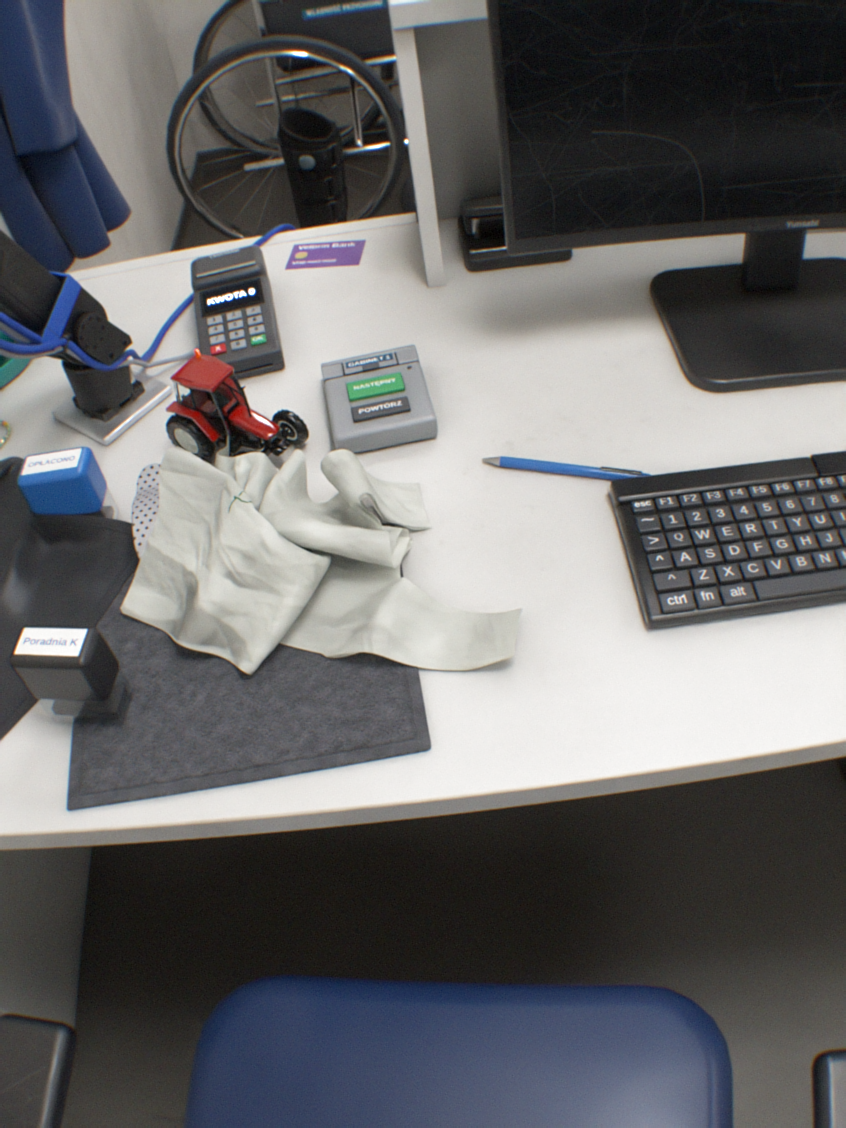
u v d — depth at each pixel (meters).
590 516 0.755
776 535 0.697
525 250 0.808
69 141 1.378
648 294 0.940
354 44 2.123
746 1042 1.122
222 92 2.732
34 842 0.641
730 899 1.256
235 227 2.436
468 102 0.976
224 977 1.278
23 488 0.758
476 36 0.919
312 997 0.791
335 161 2.117
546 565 0.729
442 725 0.649
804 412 0.803
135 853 1.421
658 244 1.000
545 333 0.916
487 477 0.798
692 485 0.738
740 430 0.797
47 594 0.775
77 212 1.468
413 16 0.762
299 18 2.062
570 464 0.783
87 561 0.793
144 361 0.940
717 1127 0.671
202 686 0.690
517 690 0.660
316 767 0.636
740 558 0.686
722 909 1.249
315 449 0.848
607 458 0.795
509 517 0.765
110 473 0.865
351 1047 0.756
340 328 0.964
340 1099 0.725
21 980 1.122
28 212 1.426
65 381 0.973
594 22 0.652
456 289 0.984
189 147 2.787
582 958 1.235
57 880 1.291
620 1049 0.725
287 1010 0.784
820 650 0.646
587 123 0.718
